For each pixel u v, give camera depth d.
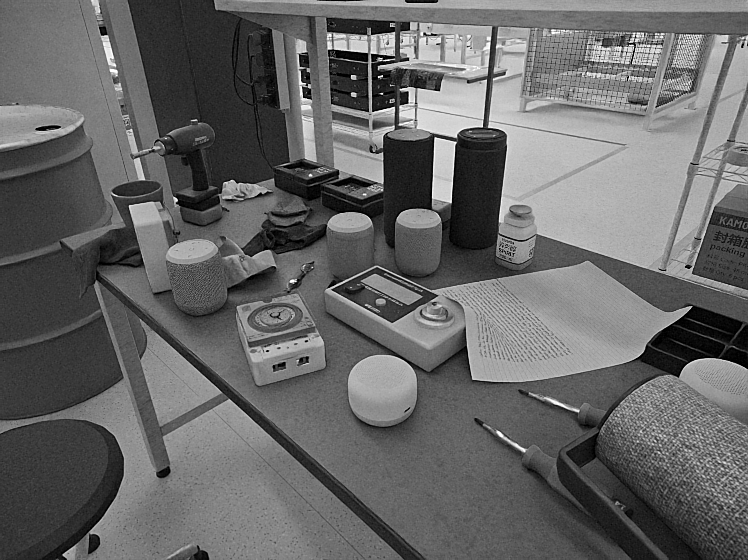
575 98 5.499
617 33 5.985
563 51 5.590
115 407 1.790
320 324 0.870
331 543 1.347
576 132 4.732
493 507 0.568
